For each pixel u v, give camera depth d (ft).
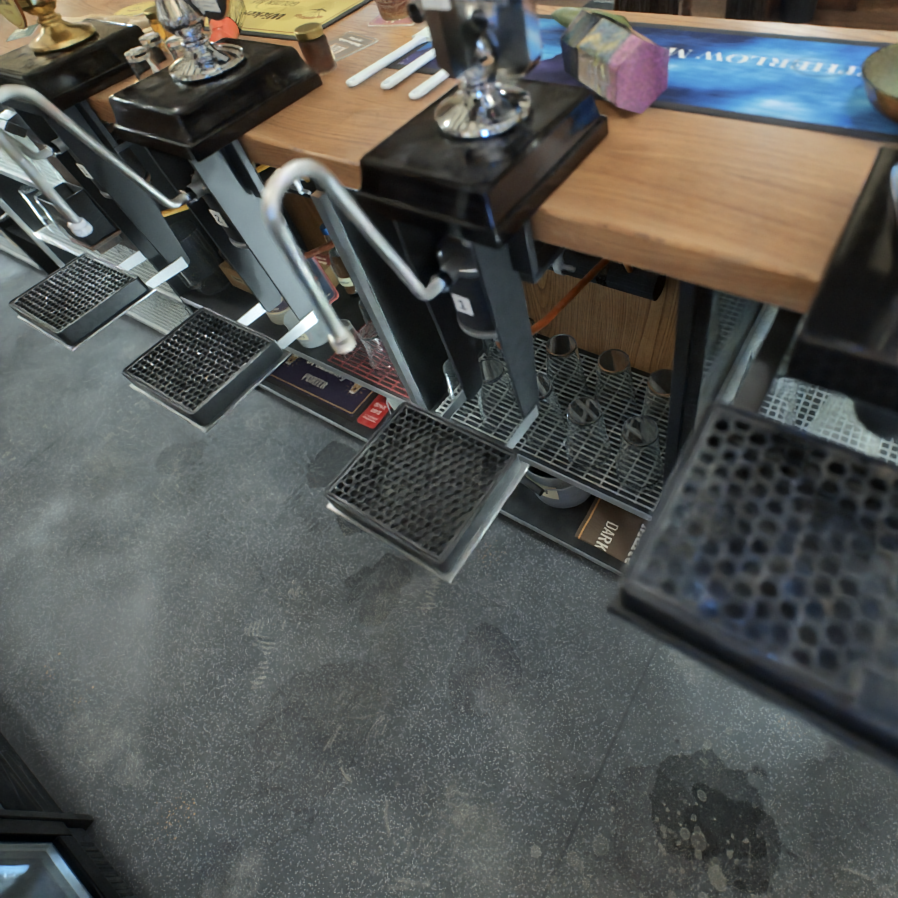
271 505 5.502
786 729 3.846
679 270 1.843
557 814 3.719
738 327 2.639
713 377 2.509
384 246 1.825
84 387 6.904
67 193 4.539
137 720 4.423
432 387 4.067
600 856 3.559
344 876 3.661
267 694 4.419
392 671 4.407
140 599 5.060
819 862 3.410
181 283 5.363
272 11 3.779
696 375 2.272
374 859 3.696
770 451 1.600
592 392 4.029
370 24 3.382
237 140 2.675
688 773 3.763
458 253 2.222
